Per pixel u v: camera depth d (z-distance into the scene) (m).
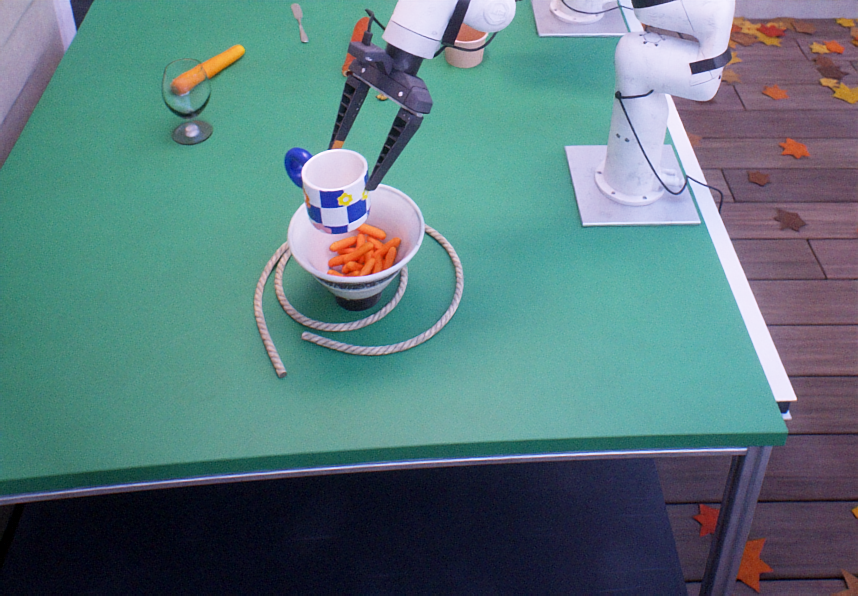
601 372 1.389
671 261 1.578
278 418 1.305
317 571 1.656
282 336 1.414
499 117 1.877
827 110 3.235
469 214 1.643
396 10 1.290
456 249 1.573
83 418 1.299
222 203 1.640
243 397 1.329
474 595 1.636
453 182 1.710
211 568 1.656
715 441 1.330
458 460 1.322
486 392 1.351
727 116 3.165
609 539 1.723
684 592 1.661
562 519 1.747
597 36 2.144
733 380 1.393
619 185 1.676
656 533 1.738
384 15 2.178
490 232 1.610
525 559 1.687
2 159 1.859
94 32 2.062
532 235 1.609
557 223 1.636
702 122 3.130
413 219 1.450
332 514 1.735
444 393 1.346
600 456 1.344
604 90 1.973
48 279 1.491
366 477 1.792
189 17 2.130
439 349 1.407
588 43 2.122
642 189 1.674
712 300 1.514
